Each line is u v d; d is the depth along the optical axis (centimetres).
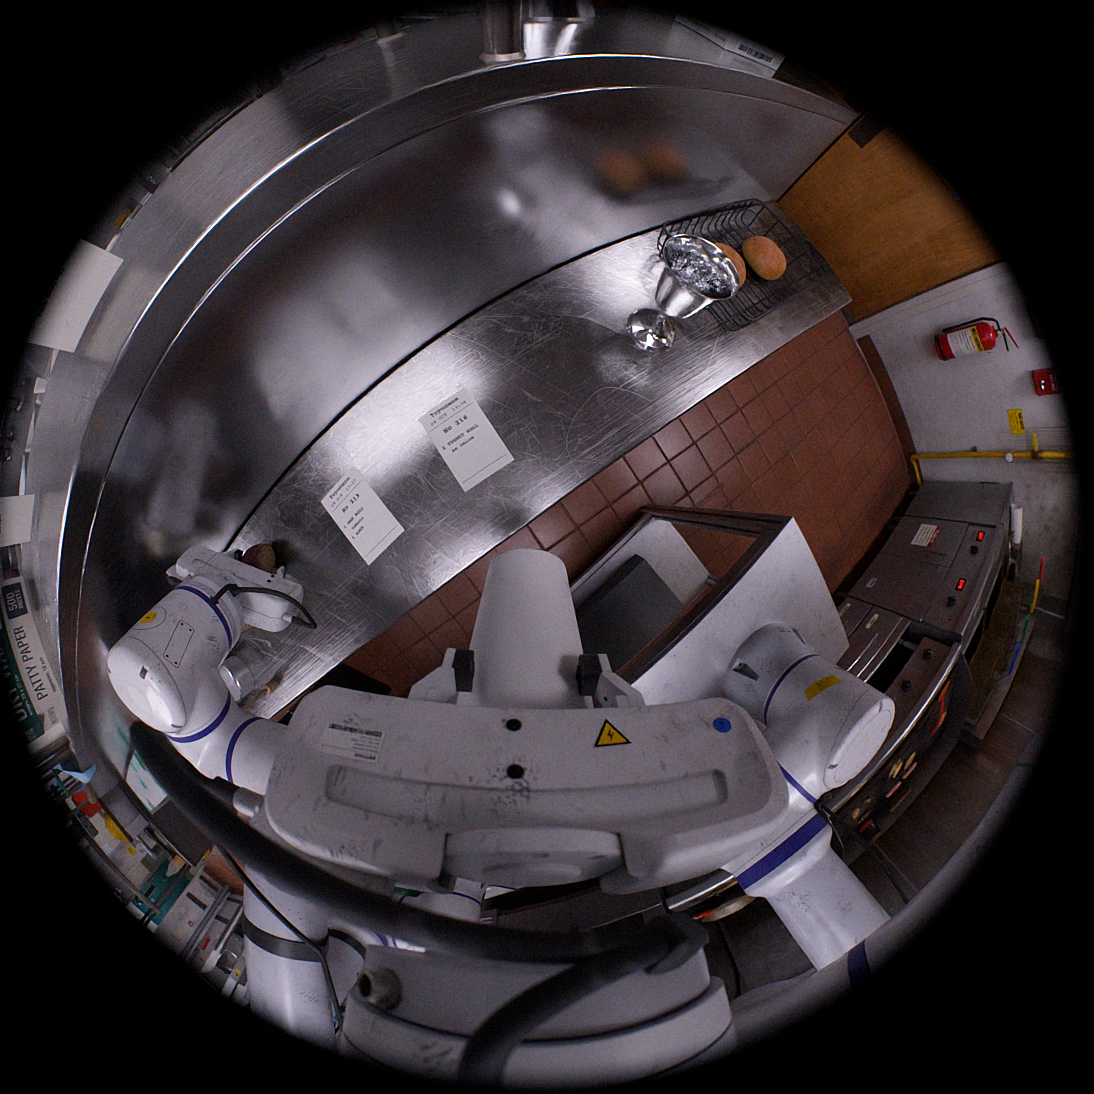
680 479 133.3
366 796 8.0
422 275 26.2
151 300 7.3
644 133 15.4
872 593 113.7
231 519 37.6
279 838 6.1
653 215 32.9
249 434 27.9
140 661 12.5
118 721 34.0
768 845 24.2
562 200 24.1
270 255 12.6
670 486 133.6
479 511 42.6
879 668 86.0
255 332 17.8
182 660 16.9
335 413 39.0
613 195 25.8
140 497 17.9
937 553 84.5
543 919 78.1
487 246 27.1
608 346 40.0
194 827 95.9
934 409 91.4
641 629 114.9
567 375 40.5
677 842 6.3
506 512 42.7
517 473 42.1
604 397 41.0
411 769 9.2
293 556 42.6
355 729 10.2
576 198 24.5
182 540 29.5
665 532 120.6
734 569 54.4
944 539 86.4
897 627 87.8
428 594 43.9
